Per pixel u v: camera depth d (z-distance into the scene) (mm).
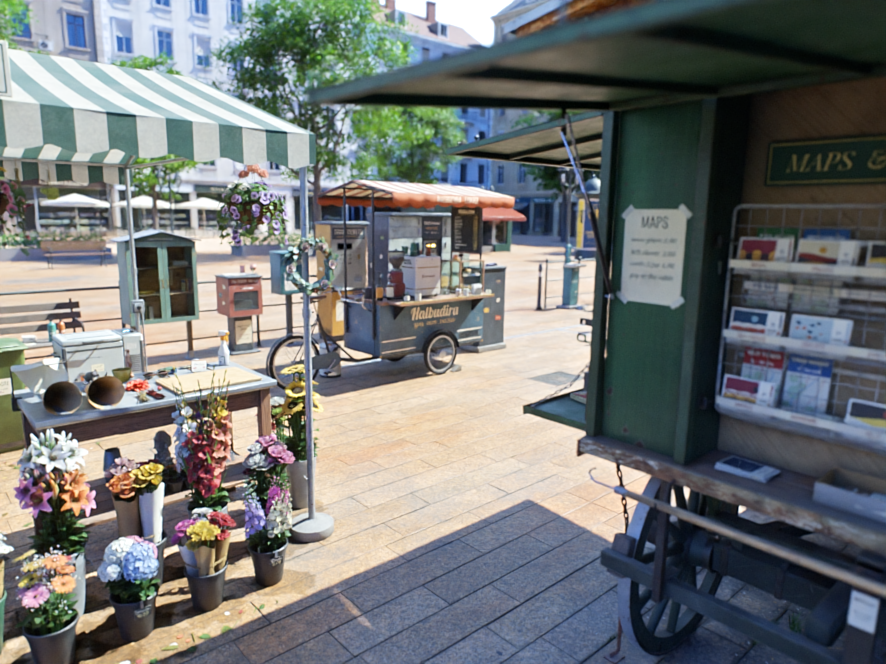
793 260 1742
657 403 2038
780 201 1873
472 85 1351
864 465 1785
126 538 2743
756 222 1931
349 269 9158
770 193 1892
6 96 2374
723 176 1851
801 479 1864
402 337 7020
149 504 2961
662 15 715
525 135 2318
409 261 7058
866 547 1572
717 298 1941
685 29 886
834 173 1750
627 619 2404
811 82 1533
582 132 2445
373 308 6789
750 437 2017
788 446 1933
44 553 2829
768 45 1070
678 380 1974
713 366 1992
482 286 7756
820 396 1830
